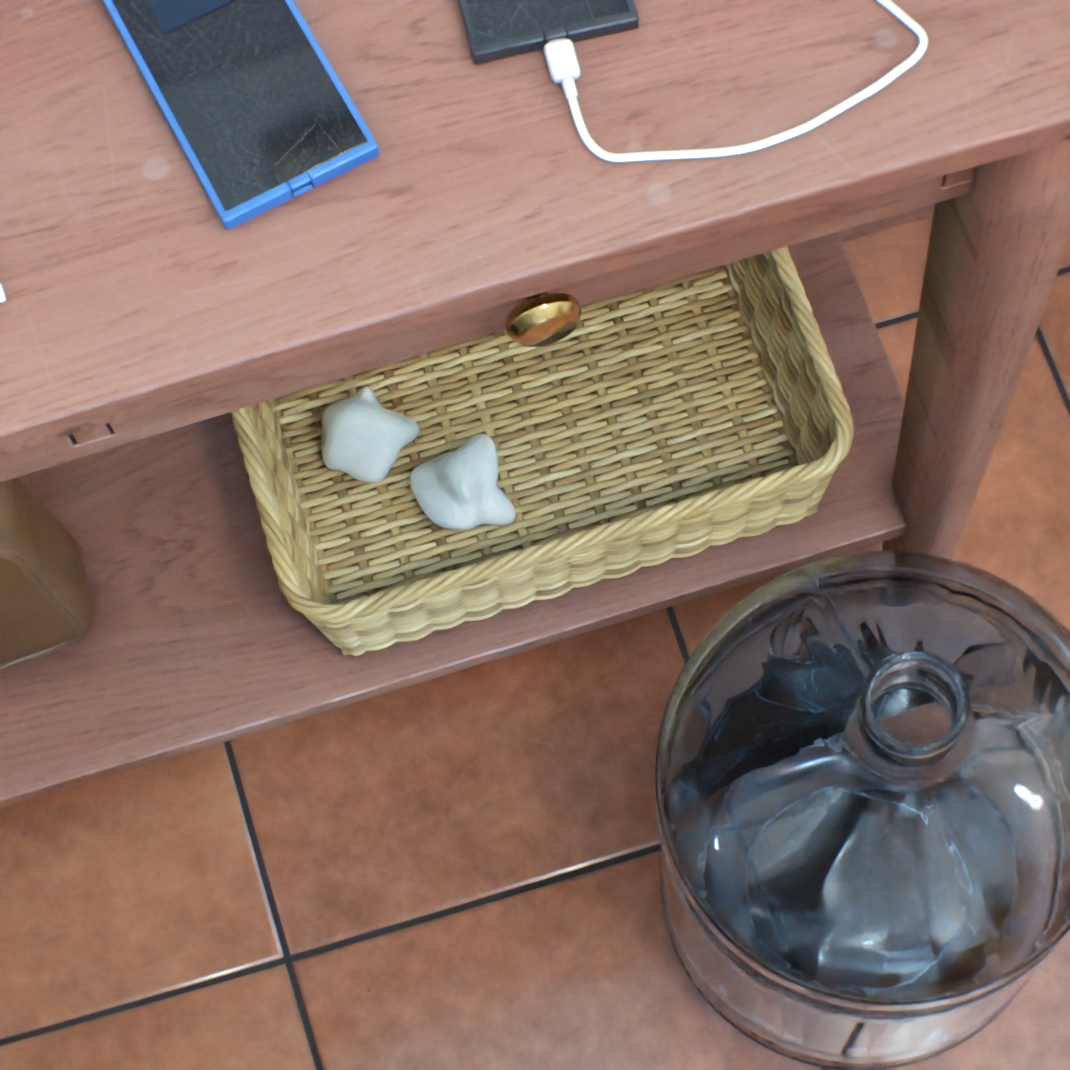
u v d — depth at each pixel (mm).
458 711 1784
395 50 1053
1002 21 1042
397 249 1021
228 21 1053
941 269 1275
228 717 1583
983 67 1035
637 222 1018
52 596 1517
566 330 1088
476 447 1582
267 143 1031
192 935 1738
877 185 1030
